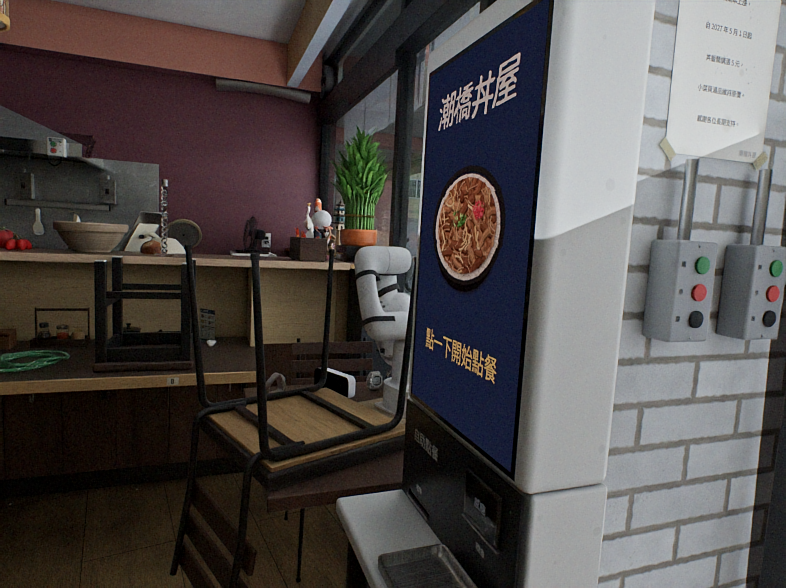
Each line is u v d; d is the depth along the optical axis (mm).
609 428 626
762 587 874
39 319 2191
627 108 575
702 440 847
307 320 2603
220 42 3885
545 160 561
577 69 545
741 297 784
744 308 780
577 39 541
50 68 3670
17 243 2043
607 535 797
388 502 909
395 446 1166
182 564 1208
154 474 2435
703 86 752
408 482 928
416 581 698
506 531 625
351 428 1184
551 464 599
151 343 2082
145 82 3889
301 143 4350
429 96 859
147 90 3900
